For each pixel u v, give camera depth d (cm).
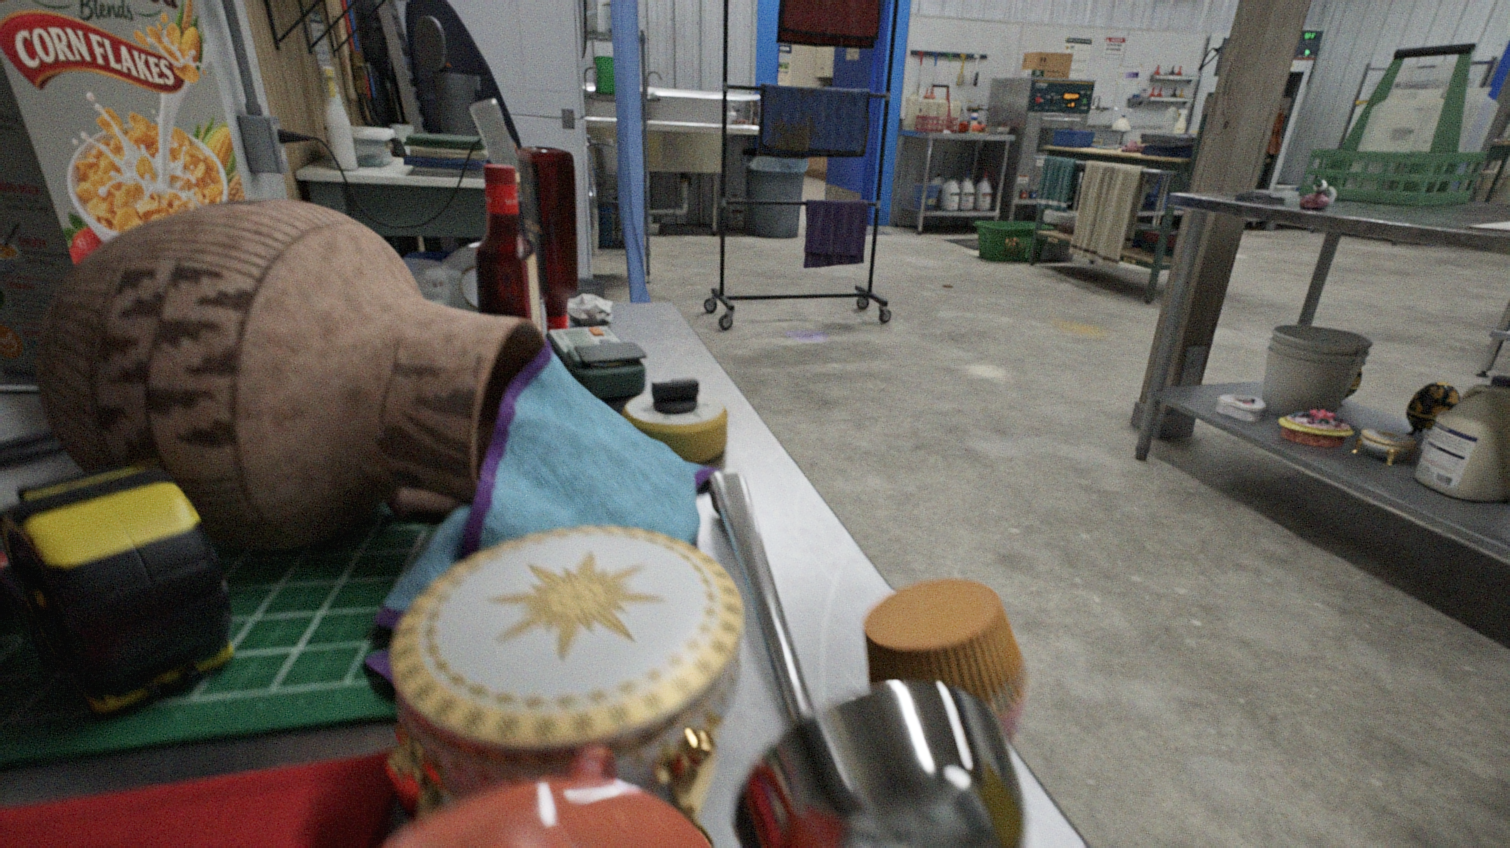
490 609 27.2
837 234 446.3
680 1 695.5
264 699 32.4
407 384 36.6
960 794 20.3
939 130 752.1
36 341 63.0
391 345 37.1
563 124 404.9
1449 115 238.8
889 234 767.3
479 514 35.9
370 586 39.5
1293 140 939.2
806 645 37.3
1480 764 164.4
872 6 408.9
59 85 59.8
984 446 296.1
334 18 299.4
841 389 347.0
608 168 491.0
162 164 67.9
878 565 215.7
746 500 45.2
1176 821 144.4
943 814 20.0
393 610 35.4
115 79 63.9
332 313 36.5
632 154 363.0
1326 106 904.4
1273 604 209.9
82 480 31.2
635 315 90.6
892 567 215.1
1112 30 825.5
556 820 17.3
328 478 37.6
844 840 19.8
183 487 34.4
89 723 31.3
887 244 714.5
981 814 20.4
